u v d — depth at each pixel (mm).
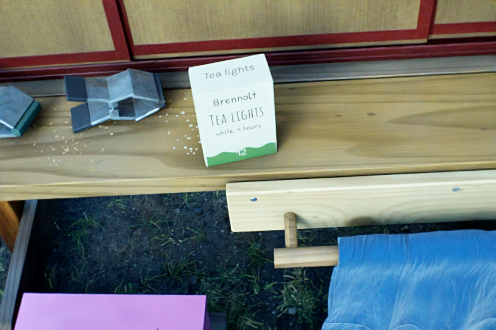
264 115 764
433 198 804
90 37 876
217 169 807
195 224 1766
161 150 832
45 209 1736
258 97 742
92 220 1796
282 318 1585
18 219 1645
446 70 882
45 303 1479
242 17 863
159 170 813
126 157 829
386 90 867
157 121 862
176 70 913
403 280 799
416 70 886
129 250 1731
